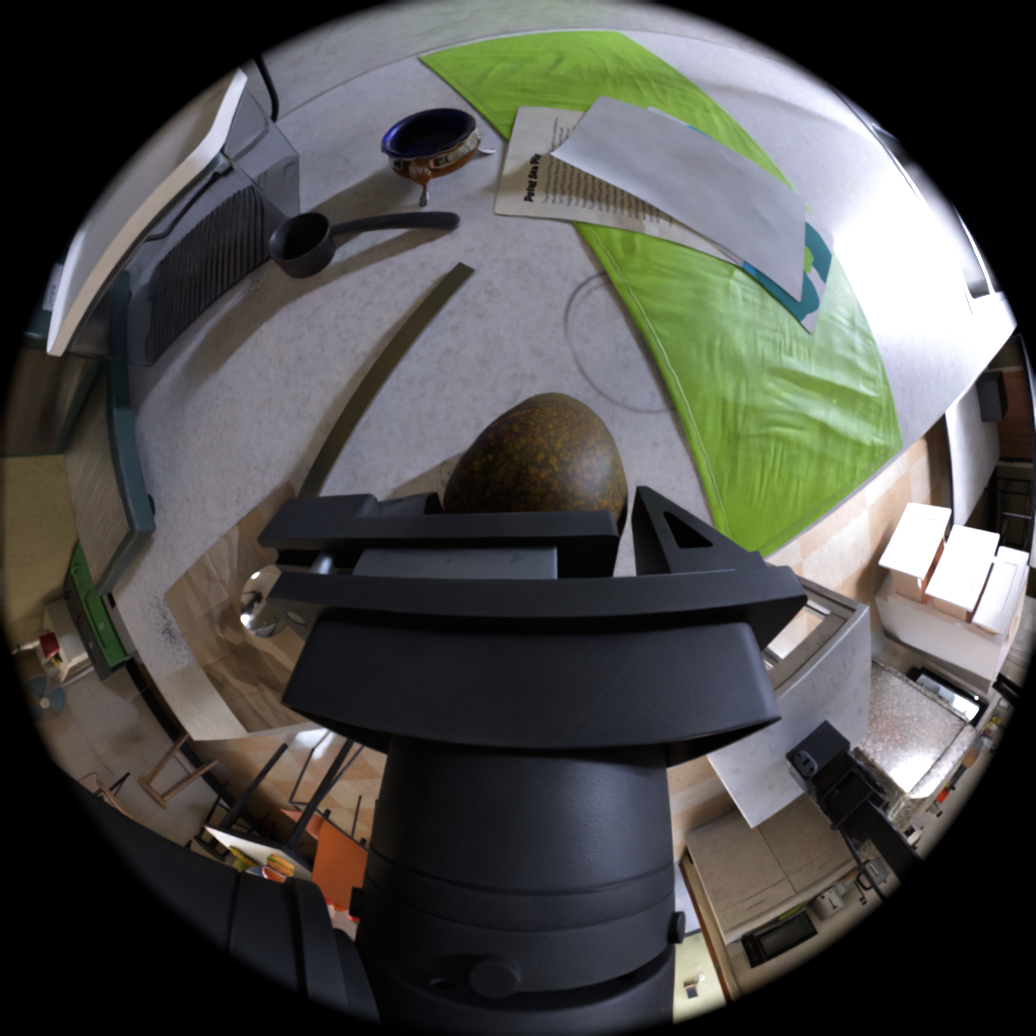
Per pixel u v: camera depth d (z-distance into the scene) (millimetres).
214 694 205
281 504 174
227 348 158
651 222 145
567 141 132
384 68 105
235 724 210
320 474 156
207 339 156
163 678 209
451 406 167
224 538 179
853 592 1146
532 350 162
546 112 126
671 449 169
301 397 165
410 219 137
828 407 161
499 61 109
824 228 133
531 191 143
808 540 1104
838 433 164
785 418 164
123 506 144
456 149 112
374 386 153
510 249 152
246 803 1506
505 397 166
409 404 167
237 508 176
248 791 896
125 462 145
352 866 702
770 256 143
